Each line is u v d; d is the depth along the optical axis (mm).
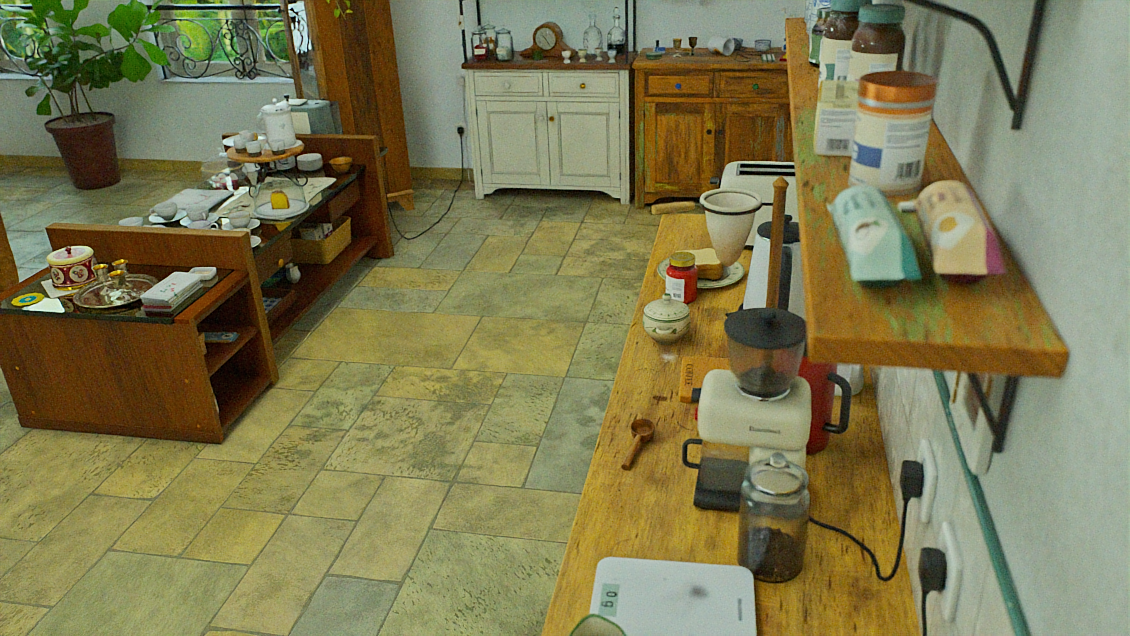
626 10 4779
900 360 765
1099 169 700
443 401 3437
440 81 5528
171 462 3151
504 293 4259
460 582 2576
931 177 1114
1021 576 830
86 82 5474
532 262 4569
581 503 1459
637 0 5091
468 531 2769
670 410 1690
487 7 5271
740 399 1347
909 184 1061
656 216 5075
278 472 3074
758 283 1900
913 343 756
